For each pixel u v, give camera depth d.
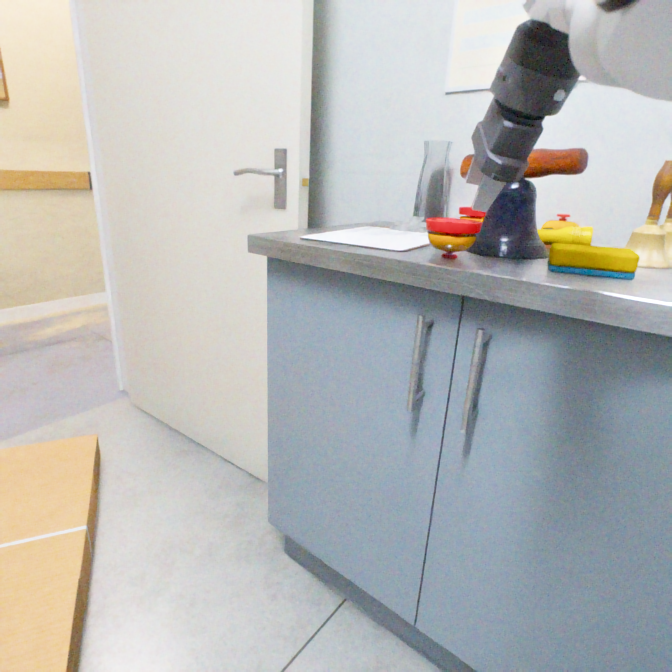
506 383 0.660
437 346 0.719
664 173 0.669
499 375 0.664
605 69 0.298
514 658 0.764
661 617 0.597
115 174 1.629
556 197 0.980
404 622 1.010
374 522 0.905
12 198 2.865
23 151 2.850
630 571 0.609
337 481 0.948
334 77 1.265
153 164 1.474
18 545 1.119
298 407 0.973
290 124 1.095
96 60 1.531
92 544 1.251
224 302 1.420
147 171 1.504
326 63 1.271
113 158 1.612
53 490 1.312
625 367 0.556
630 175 0.888
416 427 0.783
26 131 2.837
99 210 1.853
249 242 0.900
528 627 0.732
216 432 1.630
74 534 1.158
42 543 1.127
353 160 1.289
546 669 0.729
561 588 0.679
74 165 3.097
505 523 0.715
